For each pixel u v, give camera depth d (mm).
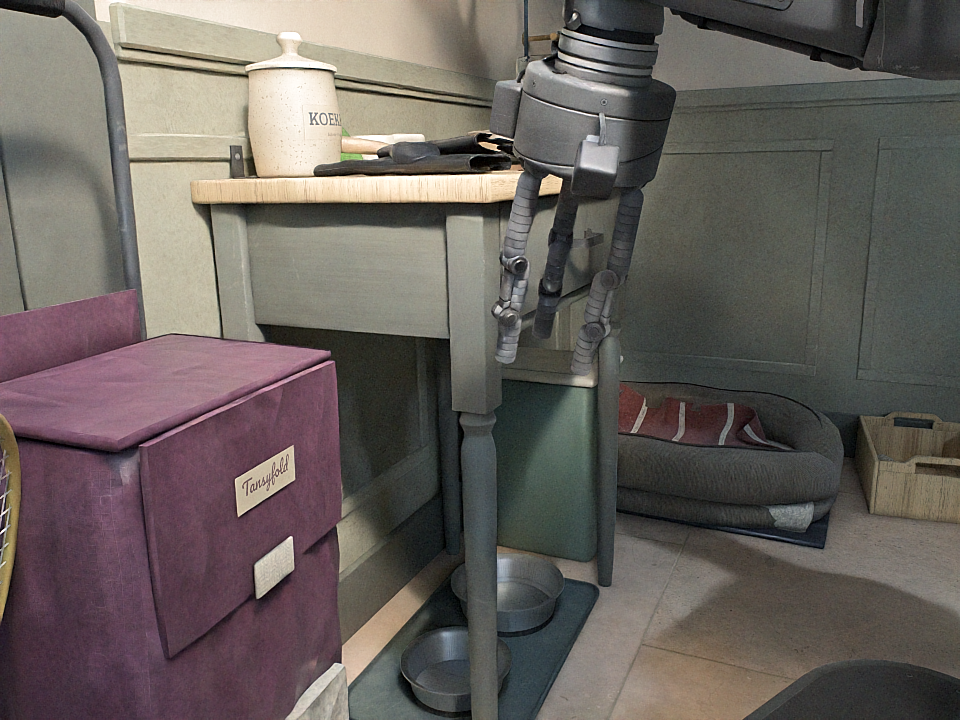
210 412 548
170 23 897
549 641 1326
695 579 1518
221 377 613
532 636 1342
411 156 853
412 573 1543
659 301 2251
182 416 530
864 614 1387
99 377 607
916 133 1891
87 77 803
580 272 1132
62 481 504
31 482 511
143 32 864
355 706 1177
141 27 861
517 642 1326
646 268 2245
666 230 2197
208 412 554
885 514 1763
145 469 492
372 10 1291
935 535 1667
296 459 647
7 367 620
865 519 1750
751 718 765
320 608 719
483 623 946
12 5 596
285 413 626
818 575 1521
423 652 1253
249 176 1059
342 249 916
